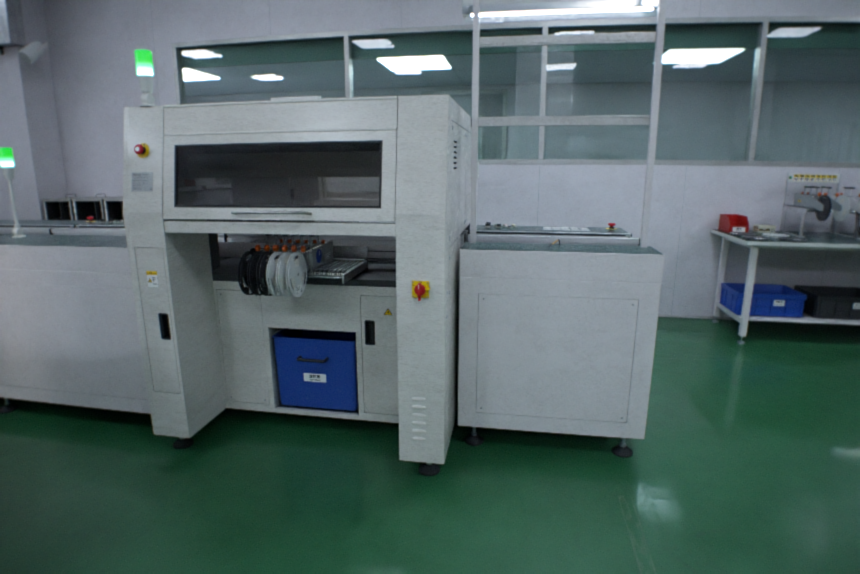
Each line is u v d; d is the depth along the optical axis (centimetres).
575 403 218.1
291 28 431.4
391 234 185.7
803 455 220.5
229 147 229.3
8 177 251.6
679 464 216.5
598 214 423.0
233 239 277.1
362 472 213.3
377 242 263.5
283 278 199.6
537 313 212.1
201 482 205.5
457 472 213.1
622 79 542.9
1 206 482.4
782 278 408.8
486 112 593.2
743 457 220.5
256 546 170.4
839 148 538.7
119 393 240.6
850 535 170.3
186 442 232.1
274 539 173.8
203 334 230.1
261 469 215.1
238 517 184.8
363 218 185.9
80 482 203.8
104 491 198.4
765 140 550.3
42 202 477.6
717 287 408.3
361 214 186.0
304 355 237.5
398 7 413.0
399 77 536.5
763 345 359.8
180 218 198.5
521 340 215.9
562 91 575.7
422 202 181.5
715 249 413.0
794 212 396.2
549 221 431.1
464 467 216.7
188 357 219.6
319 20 426.0
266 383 243.4
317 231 190.4
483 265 211.5
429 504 192.7
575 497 195.9
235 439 238.9
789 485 199.7
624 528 178.1
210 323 235.3
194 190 233.6
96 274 227.7
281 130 189.0
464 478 208.9
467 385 224.7
